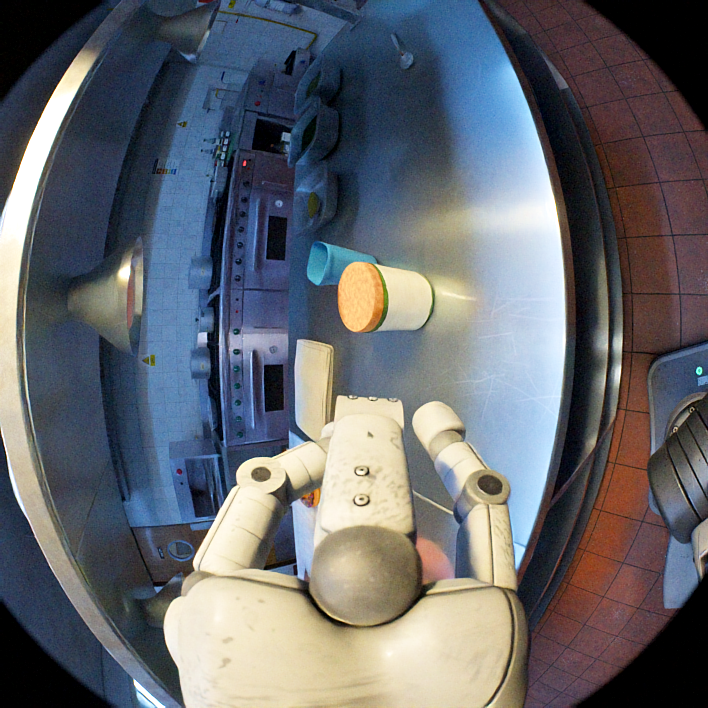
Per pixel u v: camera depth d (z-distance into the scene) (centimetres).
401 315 36.5
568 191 49.3
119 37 14.0
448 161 34.0
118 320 27.9
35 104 79.1
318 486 12.6
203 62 225.9
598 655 45.0
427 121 35.9
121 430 235.9
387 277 35.1
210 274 243.1
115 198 205.6
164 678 21.1
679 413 18.3
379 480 6.3
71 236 25.2
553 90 43.2
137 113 38.6
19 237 13.8
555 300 24.3
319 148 58.6
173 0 20.5
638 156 53.6
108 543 29.3
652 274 60.8
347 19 47.4
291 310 80.7
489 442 31.2
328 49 62.5
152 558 248.4
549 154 23.1
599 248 45.6
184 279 264.1
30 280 16.3
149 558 246.3
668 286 55.7
